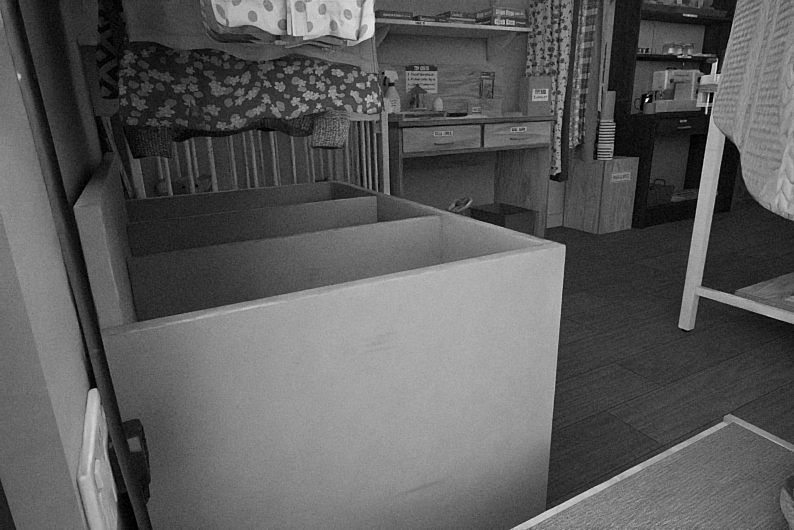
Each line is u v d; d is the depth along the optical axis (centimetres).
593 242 316.8
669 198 362.1
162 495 43.8
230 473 46.3
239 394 44.8
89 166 75.5
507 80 311.4
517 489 67.2
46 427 27.1
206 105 59.7
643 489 52.1
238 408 45.1
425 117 237.8
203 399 43.3
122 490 37.9
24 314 25.3
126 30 53.6
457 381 57.0
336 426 50.7
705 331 188.8
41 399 26.6
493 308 56.8
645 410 141.1
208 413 43.9
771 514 48.5
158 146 69.1
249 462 47.0
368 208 101.0
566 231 346.8
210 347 42.5
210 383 43.3
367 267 76.7
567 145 291.0
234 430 45.4
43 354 27.0
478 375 58.4
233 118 61.4
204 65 58.5
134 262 61.1
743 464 55.3
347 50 60.8
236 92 60.7
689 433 130.7
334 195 123.3
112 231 46.1
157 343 40.3
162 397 41.6
